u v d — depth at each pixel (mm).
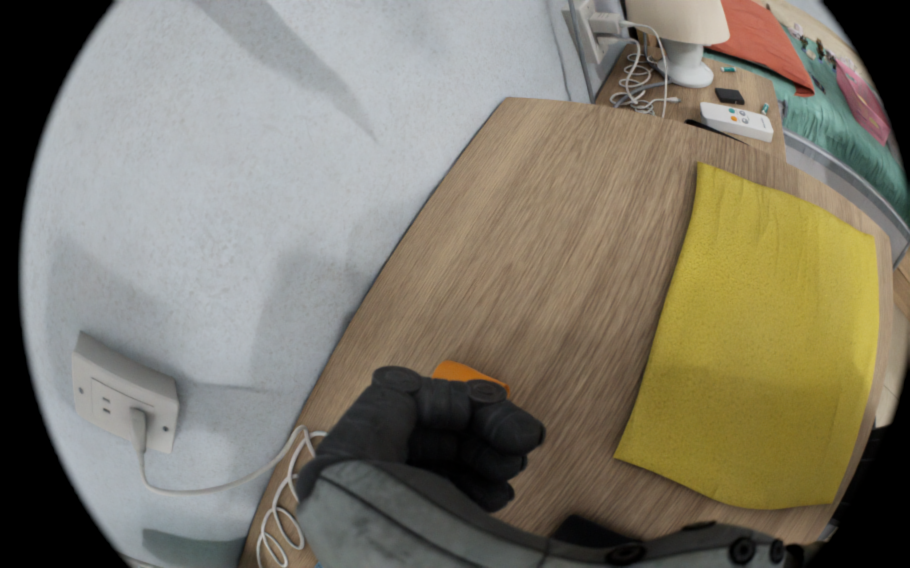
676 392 146
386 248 311
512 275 236
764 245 144
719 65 391
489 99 332
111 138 78
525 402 192
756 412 112
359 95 225
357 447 71
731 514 90
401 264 293
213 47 115
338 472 54
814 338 101
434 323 250
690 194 191
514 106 320
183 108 122
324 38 177
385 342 264
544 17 335
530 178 266
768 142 299
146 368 143
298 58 171
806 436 78
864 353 59
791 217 134
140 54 65
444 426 110
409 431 95
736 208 164
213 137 151
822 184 120
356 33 193
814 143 336
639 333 176
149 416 125
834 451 51
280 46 155
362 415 85
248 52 139
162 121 112
